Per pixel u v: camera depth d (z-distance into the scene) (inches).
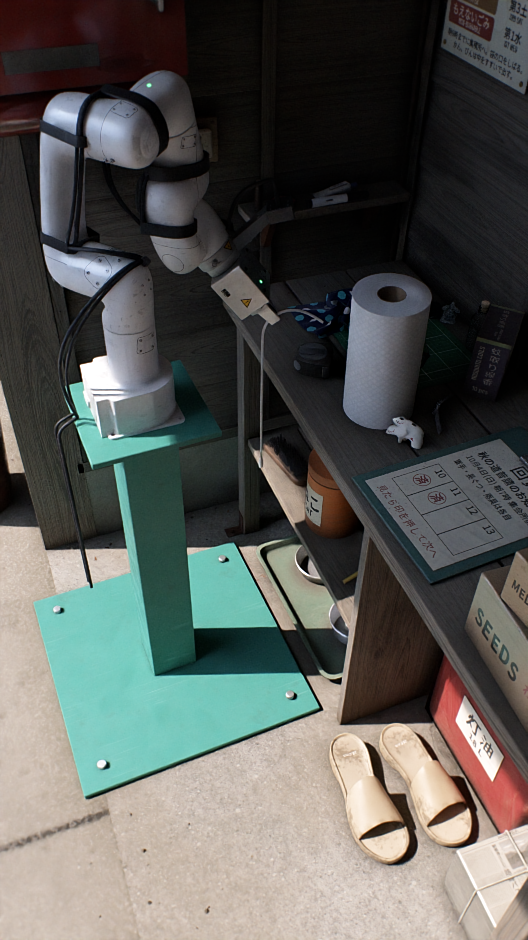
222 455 82.47
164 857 60.33
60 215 45.57
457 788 62.68
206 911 57.52
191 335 71.84
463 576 44.96
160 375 50.84
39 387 69.05
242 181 63.86
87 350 69.01
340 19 58.19
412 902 58.25
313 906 57.97
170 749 66.06
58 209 45.34
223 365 75.18
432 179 64.99
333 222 69.17
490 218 58.55
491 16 52.73
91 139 41.75
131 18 46.60
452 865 56.17
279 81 59.41
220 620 75.48
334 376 58.36
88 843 60.99
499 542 46.45
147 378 50.02
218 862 60.11
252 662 72.19
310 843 61.20
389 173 68.14
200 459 81.72
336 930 56.85
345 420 54.75
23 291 62.72
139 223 47.54
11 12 44.27
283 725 68.29
